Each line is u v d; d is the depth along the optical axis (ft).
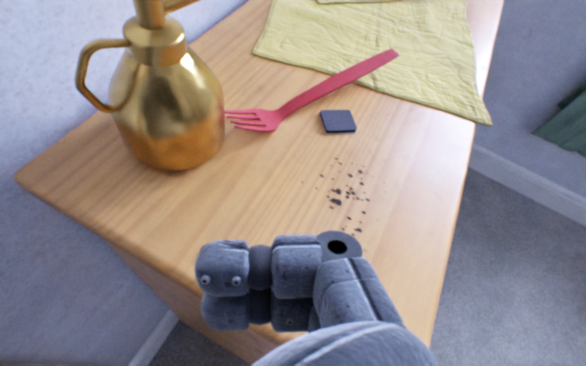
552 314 3.608
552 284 3.823
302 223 0.728
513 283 3.730
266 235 0.695
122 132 0.641
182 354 2.741
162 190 0.707
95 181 0.689
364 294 0.271
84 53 0.487
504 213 4.286
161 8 0.507
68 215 0.661
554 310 3.640
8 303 0.930
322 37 1.139
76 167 0.698
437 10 1.421
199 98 0.615
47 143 0.783
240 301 0.337
